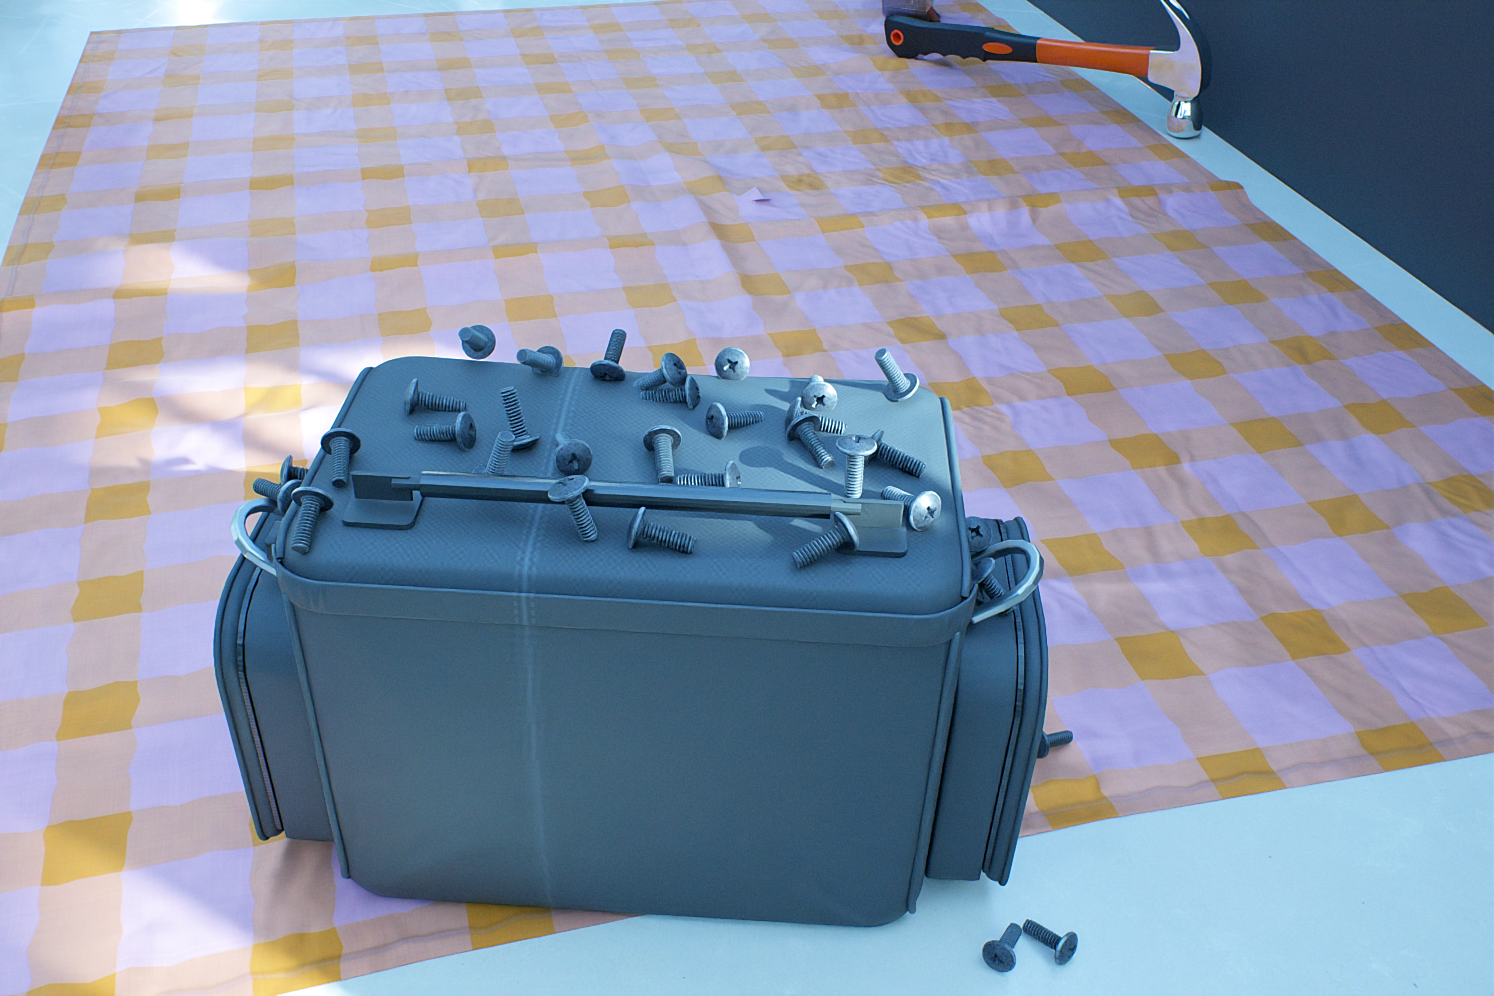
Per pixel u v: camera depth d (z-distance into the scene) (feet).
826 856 1.698
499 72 4.364
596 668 1.537
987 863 1.793
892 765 1.618
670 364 1.703
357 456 1.624
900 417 1.726
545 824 1.680
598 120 4.041
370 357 2.947
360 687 1.576
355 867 1.786
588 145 3.901
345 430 1.593
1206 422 2.848
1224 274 3.395
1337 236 3.602
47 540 2.417
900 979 1.766
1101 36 4.698
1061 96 4.356
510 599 1.483
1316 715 2.171
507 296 3.183
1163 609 2.366
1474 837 1.982
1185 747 2.107
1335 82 3.606
